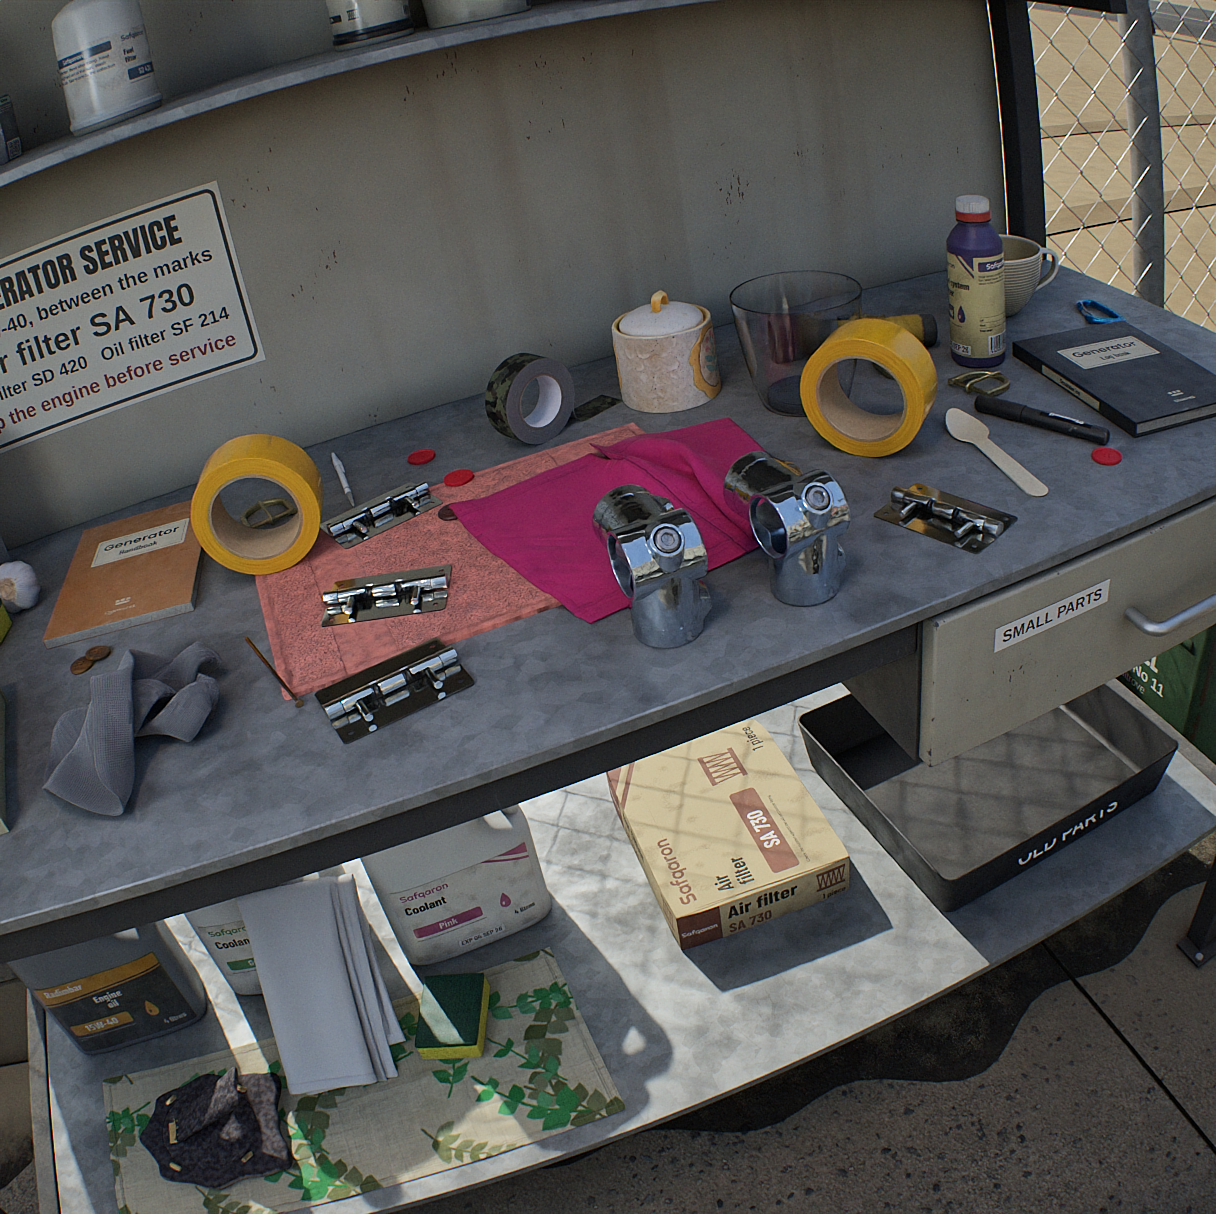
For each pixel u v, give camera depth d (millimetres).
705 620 773
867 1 1111
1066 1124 1154
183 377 1072
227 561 911
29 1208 1216
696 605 746
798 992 1115
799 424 1008
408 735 718
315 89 980
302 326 1092
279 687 788
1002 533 800
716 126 1134
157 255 1003
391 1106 1062
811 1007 1095
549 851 1363
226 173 990
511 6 877
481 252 1120
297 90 974
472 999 1139
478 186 1084
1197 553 830
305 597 882
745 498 768
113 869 643
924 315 1104
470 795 699
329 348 1113
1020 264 1094
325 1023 1079
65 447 1058
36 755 760
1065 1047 1257
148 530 1032
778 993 1119
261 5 918
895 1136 1212
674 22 1061
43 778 734
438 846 1144
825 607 762
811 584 755
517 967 1210
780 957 1161
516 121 1063
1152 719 1362
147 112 792
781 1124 1266
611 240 1160
